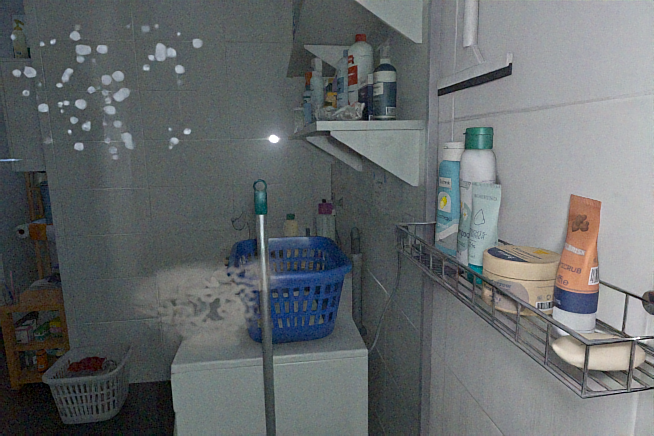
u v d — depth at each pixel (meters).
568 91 0.486
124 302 2.336
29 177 3.482
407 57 1.031
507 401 0.642
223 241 2.355
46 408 2.205
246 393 1.006
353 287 1.589
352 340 1.077
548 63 0.518
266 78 2.236
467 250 0.623
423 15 0.917
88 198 2.215
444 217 0.716
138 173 2.228
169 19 2.121
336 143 1.551
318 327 1.062
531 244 0.567
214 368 0.984
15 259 3.340
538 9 0.533
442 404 0.901
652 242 0.386
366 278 1.587
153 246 2.307
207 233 2.335
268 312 0.903
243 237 2.367
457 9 0.760
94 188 2.212
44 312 2.534
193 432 1.004
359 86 1.193
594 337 0.364
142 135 2.199
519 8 0.572
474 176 0.599
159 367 2.430
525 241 0.580
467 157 0.610
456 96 0.773
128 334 2.371
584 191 0.467
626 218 0.414
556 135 0.509
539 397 0.563
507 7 0.600
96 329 2.340
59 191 2.191
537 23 0.536
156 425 2.056
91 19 2.072
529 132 0.562
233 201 2.326
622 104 0.413
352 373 1.036
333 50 1.492
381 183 1.313
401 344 1.176
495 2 0.631
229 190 2.311
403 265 1.129
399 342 1.194
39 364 2.407
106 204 2.233
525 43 0.562
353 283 1.587
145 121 2.188
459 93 0.761
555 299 0.413
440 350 0.897
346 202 1.942
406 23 0.919
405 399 1.159
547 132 0.525
